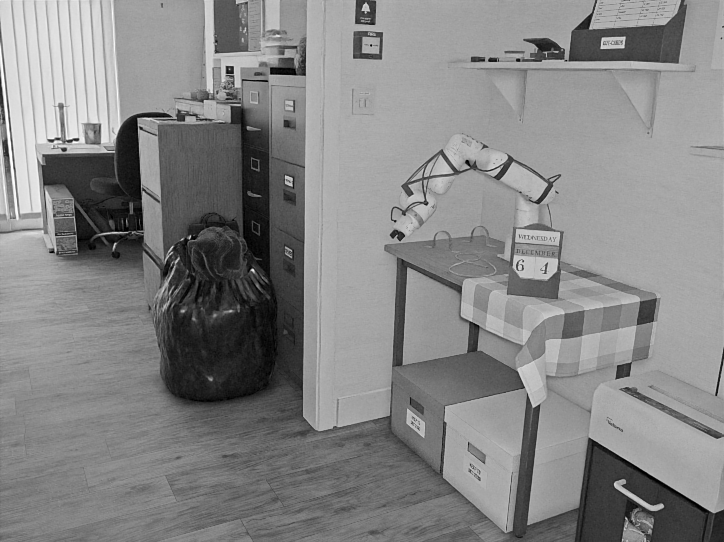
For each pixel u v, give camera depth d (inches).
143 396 112.51
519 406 90.10
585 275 85.47
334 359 101.13
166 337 109.32
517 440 81.53
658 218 78.91
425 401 93.77
